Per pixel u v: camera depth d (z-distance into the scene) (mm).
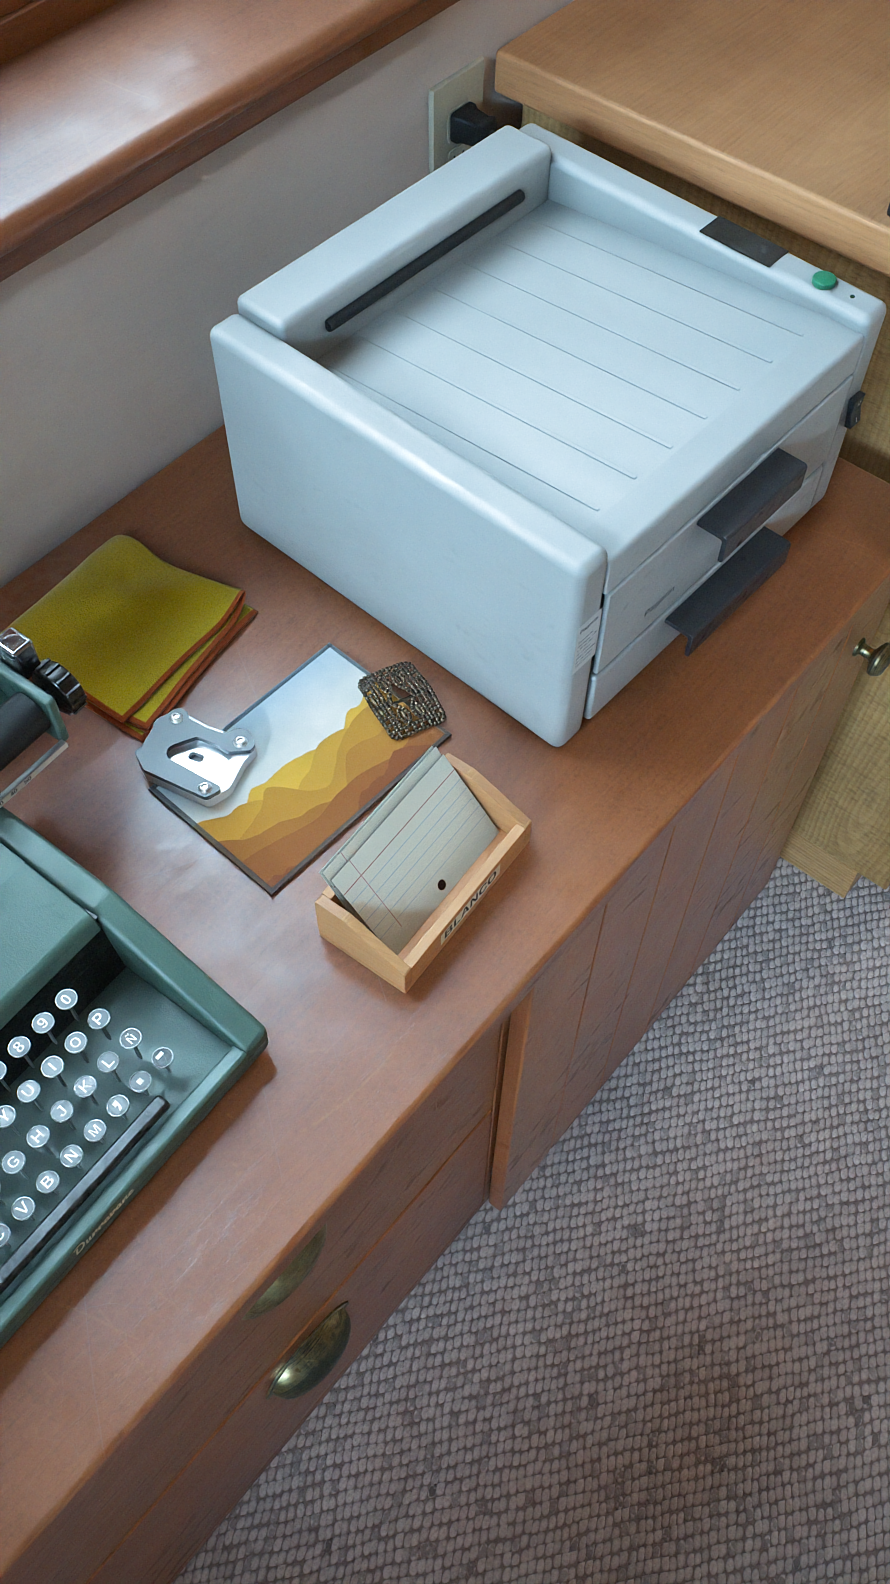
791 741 1260
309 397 932
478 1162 1319
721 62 1208
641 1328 1476
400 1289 1374
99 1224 797
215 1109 863
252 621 1084
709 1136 1594
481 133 1209
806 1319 1483
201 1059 859
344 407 922
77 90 952
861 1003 1688
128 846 969
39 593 1097
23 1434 760
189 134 946
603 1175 1567
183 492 1161
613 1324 1478
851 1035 1665
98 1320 793
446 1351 1461
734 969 1712
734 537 937
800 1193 1558
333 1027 895
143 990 884
